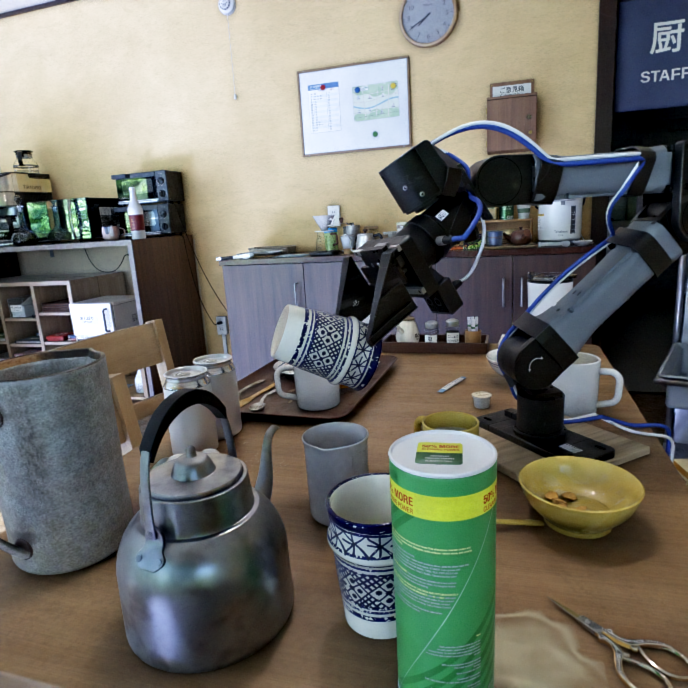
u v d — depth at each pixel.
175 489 0.399
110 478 0.534
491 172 0.629
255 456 0.763
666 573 0.471
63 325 3.533
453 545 0.310
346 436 0.611
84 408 0.502
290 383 1.076
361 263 2.703
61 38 3.415
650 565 0.483
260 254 2.986
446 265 2.584
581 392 0.810
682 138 5.041
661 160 0.635
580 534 0.527
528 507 0.590
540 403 0.695
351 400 0.954
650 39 2.580
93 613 0.465
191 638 0.382
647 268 0.667
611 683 0.366
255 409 0.931
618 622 0.419
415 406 0.924
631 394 2.970
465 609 0.322
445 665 0.331
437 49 2.809
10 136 3.707
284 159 3.188
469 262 2.550
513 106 2.643
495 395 0.954
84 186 3.631
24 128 3.658
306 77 3.024
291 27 2.993
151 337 1.458
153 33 3.231
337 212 3.143
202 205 3.413
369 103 2.960
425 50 2.826
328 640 0.420
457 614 0.322
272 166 3.219
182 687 0.384
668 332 4.306
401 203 0.637
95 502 0.519
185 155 3.364
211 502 0.393
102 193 3.603
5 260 3.816
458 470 0.309
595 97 2.656
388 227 3.108
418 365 1.173
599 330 2.901
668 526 0.539
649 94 2.637
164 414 0.386
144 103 3.358
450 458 0.324
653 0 2.540
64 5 3.354
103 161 3.542
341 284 0.657
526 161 0.629
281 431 0.849
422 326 2.691
